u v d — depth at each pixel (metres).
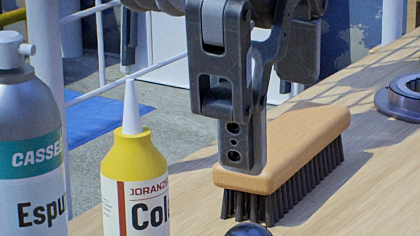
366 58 1.158
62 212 0.641
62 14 3.667
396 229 0.787
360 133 0.960
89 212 0.812
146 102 3.308
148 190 0.704
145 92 3.391
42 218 0.629
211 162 0.899
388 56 1.165
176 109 3.252
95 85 3.451
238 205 0.794
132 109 0.700
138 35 3.477
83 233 0.780
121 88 3.425
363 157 0.910
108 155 0.710
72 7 3.661
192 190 0.848
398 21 1.304
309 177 0.843
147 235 0.714
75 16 0.824
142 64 3.491
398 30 1.307
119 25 3.672
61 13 3.667
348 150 0.924
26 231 0.626
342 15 3.273
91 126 3.115
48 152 0.621
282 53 0.526
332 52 3.326
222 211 0.800
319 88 1.069
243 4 0.477
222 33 0.484
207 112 0.512
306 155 0.819
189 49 0.495
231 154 0.549
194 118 3.183
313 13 0.593
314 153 0.833
